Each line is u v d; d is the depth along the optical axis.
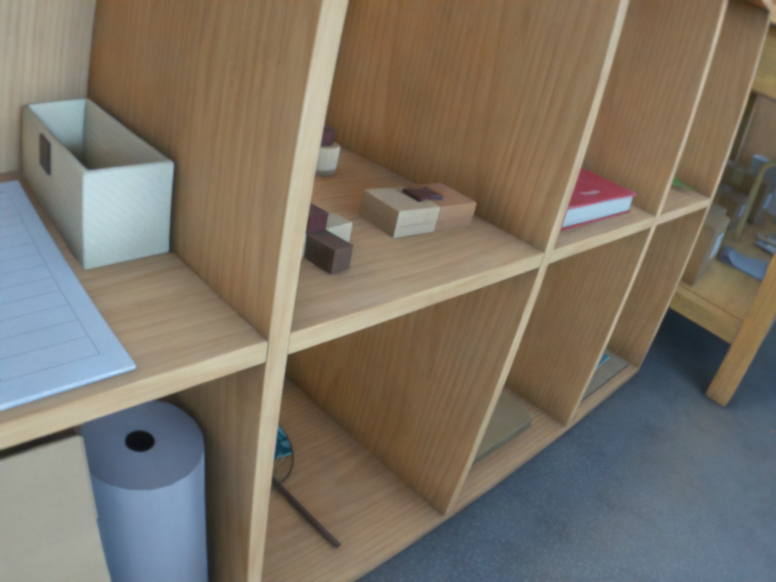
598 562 0.743
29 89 0.472
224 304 0.383
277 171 0.318
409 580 0.675
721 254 1.467
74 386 0.284
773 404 1.199
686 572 0.740
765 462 1.001
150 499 0.388
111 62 0.462
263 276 0.349
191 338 0.345
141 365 0.313
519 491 0.846
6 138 0.478
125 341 0.327
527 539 0.765
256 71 0.315
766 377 1.307
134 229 0.396
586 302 0.899
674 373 1.234
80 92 0.513
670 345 1.345
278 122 0.309
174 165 0.404
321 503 0.734
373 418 0.813
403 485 0.792
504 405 0.963
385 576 0.674
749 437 1.067
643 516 0.835
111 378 0.298
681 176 1.038
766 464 0.995
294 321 0.384
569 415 0.961
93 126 0.489
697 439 1.034
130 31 0.425
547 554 0.746
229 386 0.411
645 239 0.809
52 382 0.277
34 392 0.267
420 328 0.715
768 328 1.070
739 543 0.801
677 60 0.711
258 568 0.486
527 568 0.720
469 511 0.795
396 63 0.652
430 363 0.715
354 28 0.684
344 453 0.823
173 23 0.372
